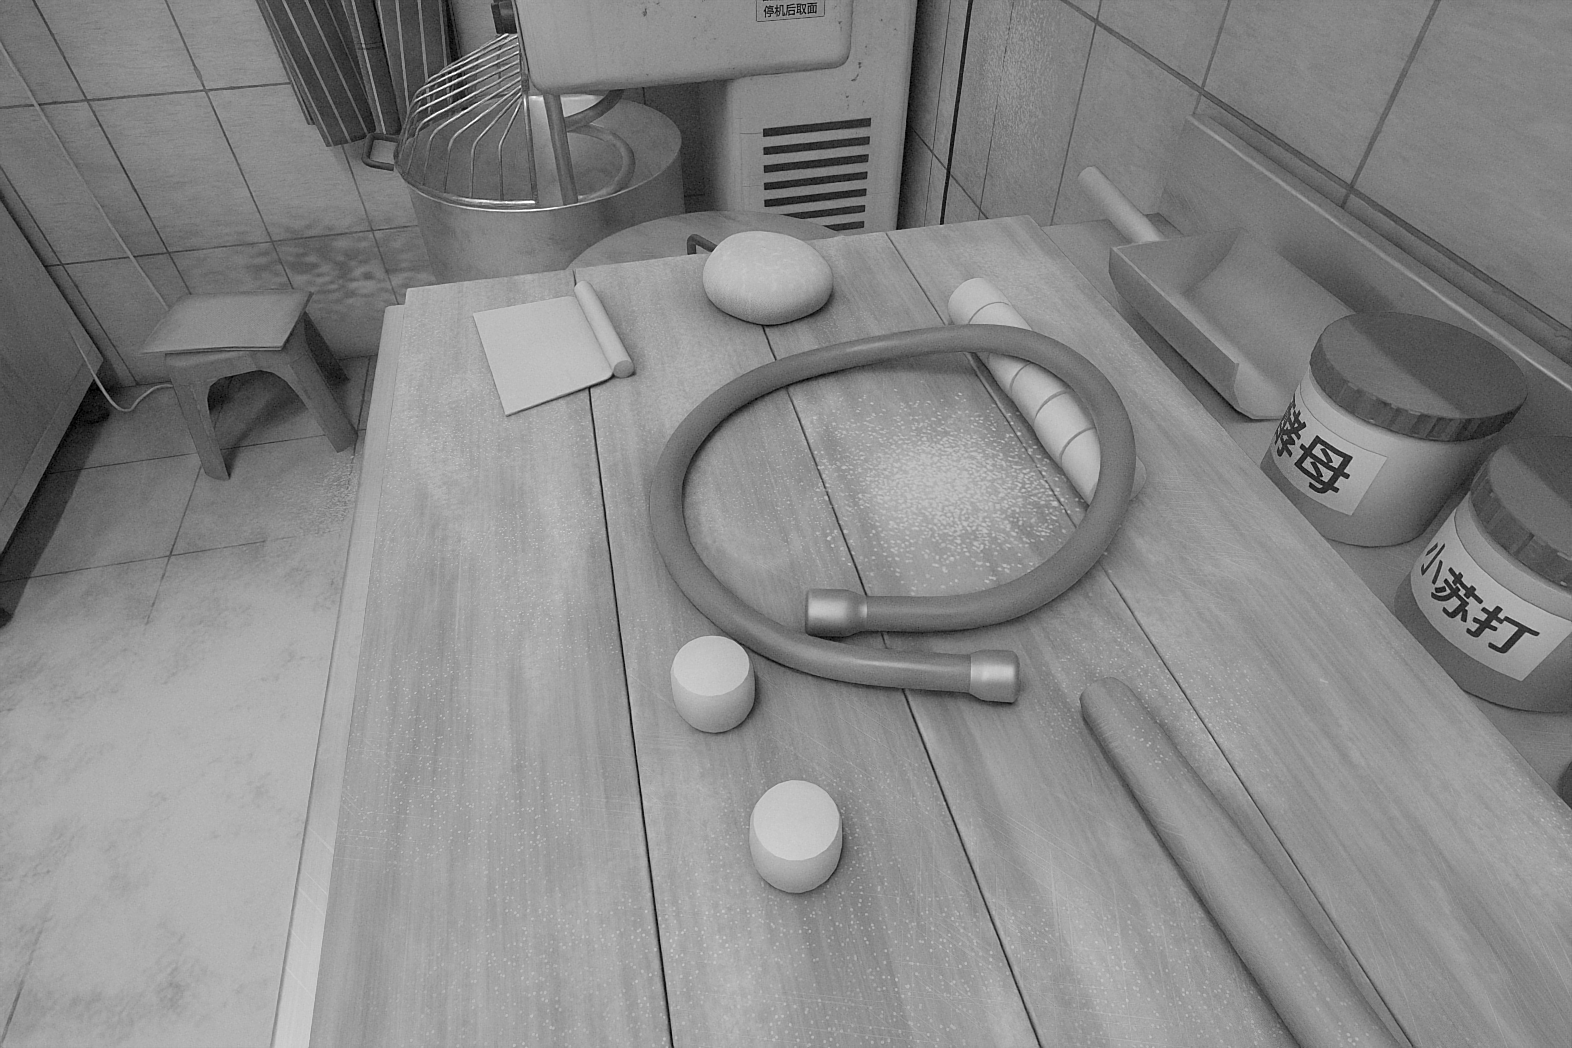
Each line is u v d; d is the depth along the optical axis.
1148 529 0.504
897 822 0.383
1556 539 0.403
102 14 1.536
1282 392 0.639
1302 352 0.647
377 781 0.399
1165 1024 0.327
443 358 0.630
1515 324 0.552
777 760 0.404
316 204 1.827
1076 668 0.438
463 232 1.366
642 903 0.360
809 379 0.607
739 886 0.364
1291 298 0.662
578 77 1.240
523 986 0.338
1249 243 0.696
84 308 1.871
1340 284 0.648
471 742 0.412
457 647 0.451
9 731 1.385
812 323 0.656
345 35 1.615
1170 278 0.719
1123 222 0.742
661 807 0.389
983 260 0.717
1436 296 0.575
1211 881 0.343
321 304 1.976
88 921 1.180
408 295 0.690
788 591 0.475
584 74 1.239
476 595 0.475
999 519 0.511
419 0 1.547
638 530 0.508
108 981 1.126
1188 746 0.407
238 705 1.414
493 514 0.518
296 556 1.636
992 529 0.505
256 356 1.679
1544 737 0.449
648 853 0.384
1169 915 0.354
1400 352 0.506
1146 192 0.895
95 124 1.646
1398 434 0.485
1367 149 0.636
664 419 0.578
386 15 1.549
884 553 0.493
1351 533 0.533
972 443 0.558
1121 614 0.461
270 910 1.186
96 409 1.923
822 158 1.408
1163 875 0.365
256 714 1.400
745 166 1.392
